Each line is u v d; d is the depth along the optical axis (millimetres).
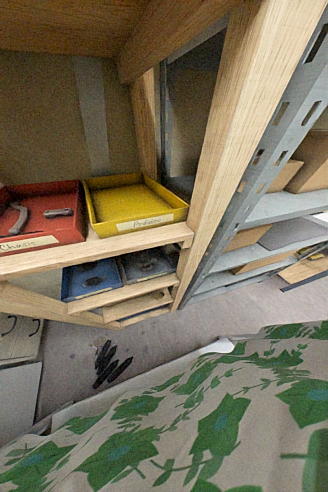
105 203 372
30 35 204
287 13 91
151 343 1023
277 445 112
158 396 339
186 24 119
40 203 376
